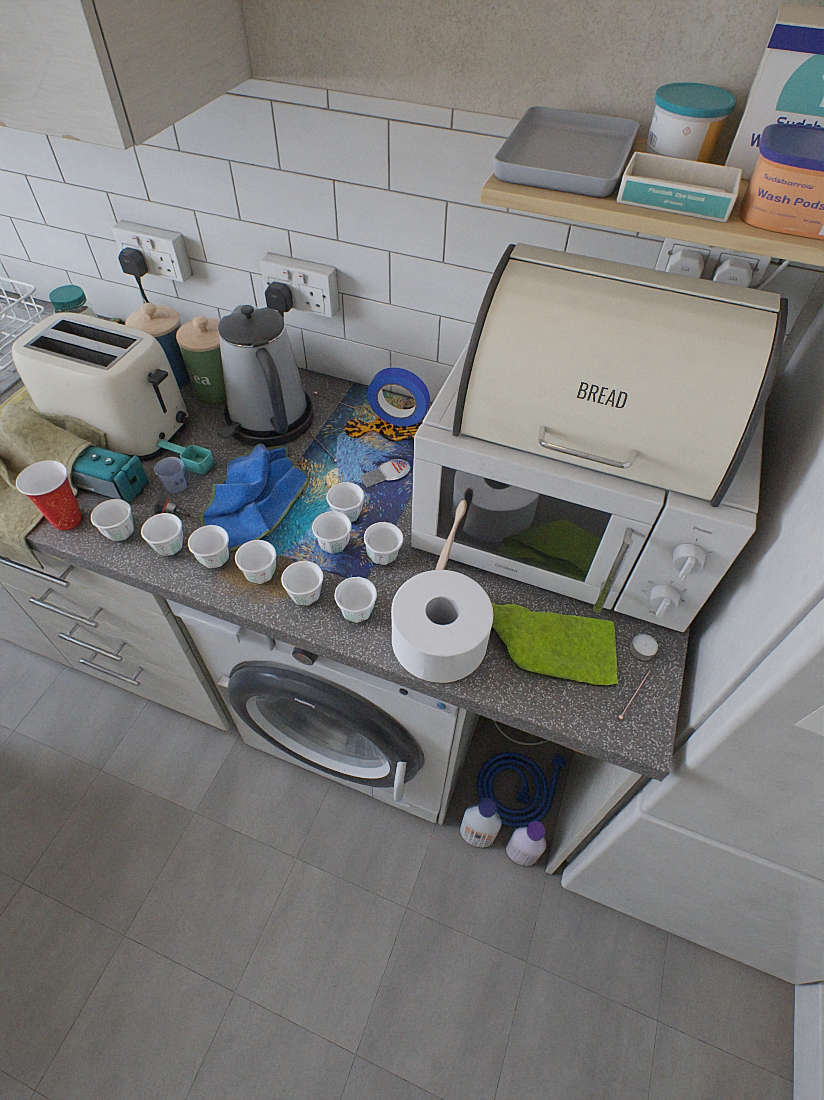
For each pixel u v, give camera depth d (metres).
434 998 1.458
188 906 1.566
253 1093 1.352
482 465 0.886
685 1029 1.428
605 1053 1.400
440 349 1.242
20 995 1.452
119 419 1.150
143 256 1.304
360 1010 1.442
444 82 0.908
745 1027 1.432
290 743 1.507
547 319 0.800
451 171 0.989
